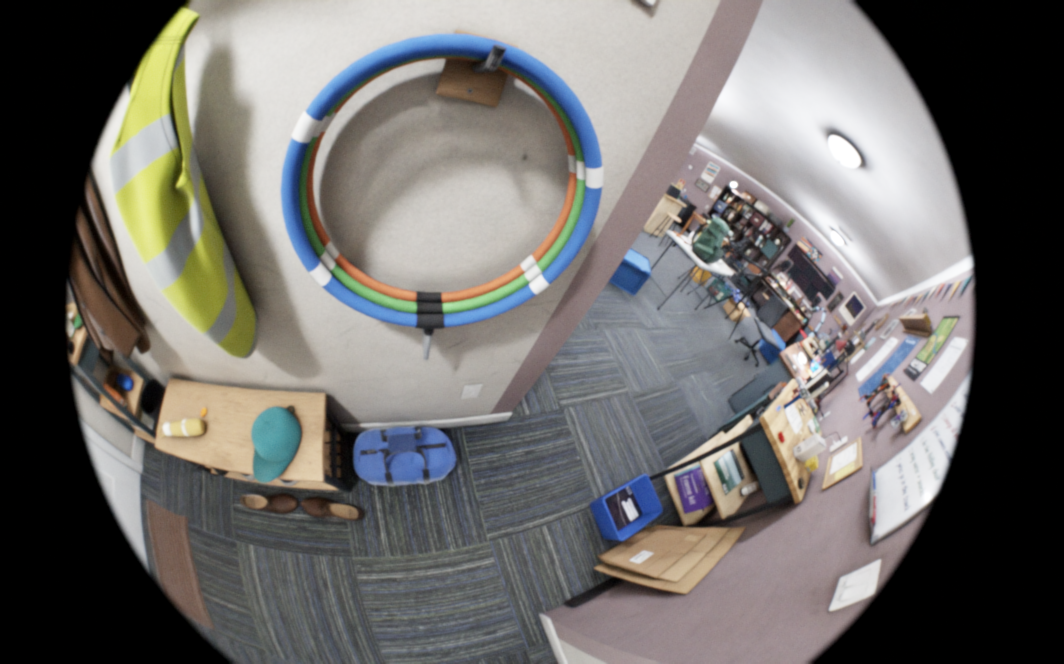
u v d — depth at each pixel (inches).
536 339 33.05
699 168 239.18
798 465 24.83
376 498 34.56
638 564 29.96
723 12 7.30
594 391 67.11
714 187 225.44
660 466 56.24
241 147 8.24
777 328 155.53
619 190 19.58
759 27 17.39
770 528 20.34
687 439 64.77
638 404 68.65
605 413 63.25
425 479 34.38
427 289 22.15
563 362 70.61
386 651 14.47
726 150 159.16
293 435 21.78
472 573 30.67
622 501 46.83
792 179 90.69
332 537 26.44
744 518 29.96
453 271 21.54
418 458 35.02
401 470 33.24
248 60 4.66
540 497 44.34
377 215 15.82
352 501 32.40
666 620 14.27
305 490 29.65
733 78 47.87
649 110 14.49
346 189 13.67
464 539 34.82
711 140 163.93
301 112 8.96
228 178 8.96
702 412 74.53
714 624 9.11
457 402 41.40
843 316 110.54
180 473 14.77
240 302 13.11
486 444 48.96
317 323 20.84
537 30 9.51
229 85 4.95
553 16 8.88
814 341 98.22
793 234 152.42
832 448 24.22
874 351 37.94
